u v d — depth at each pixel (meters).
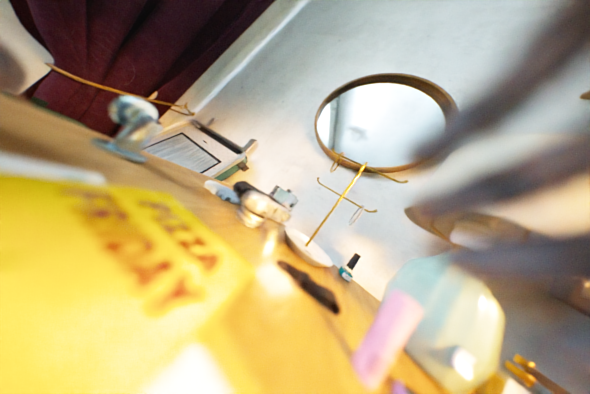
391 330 0.098
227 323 0.074
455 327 0.149
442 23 0.551
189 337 0.055
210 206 0.195
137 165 0.170
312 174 0.469
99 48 0.421
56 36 0.371
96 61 0.429
